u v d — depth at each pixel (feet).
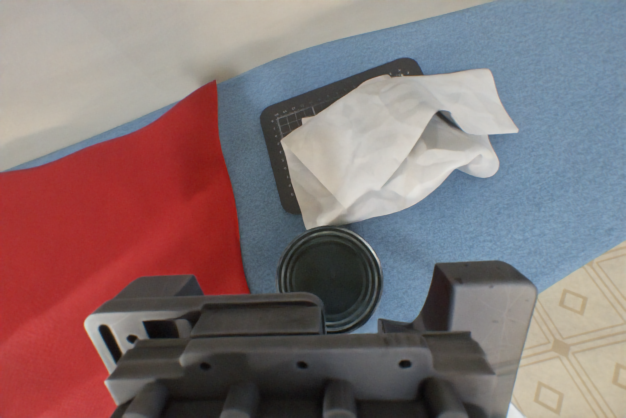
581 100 0.778
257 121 0.960
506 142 0.783
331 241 0.699
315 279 0.682
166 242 0.893
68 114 1.218
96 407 0.789
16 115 1.159
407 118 0.671
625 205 0.691
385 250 0.763
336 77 0.950
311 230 0.711
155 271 0.872
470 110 0.749
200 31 1.067
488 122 0.736
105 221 0.959
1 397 0.848
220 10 1.022
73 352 0.847
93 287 0.896
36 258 0.966
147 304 0.216
